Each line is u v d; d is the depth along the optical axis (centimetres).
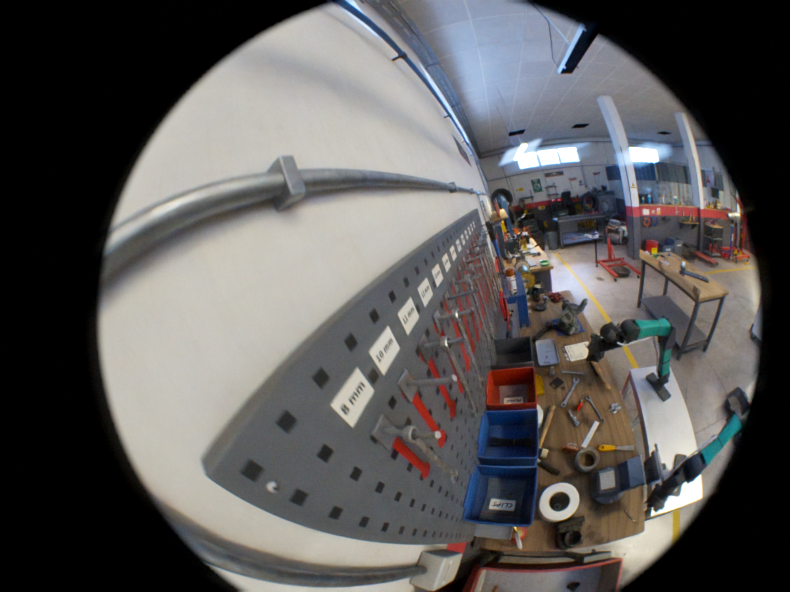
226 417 7.6
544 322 148.4
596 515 35.5
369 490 13.0
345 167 19.9
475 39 73.1
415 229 36.2
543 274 240.7
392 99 33.5
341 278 19.1
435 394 27.0
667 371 51.3
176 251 5.4
